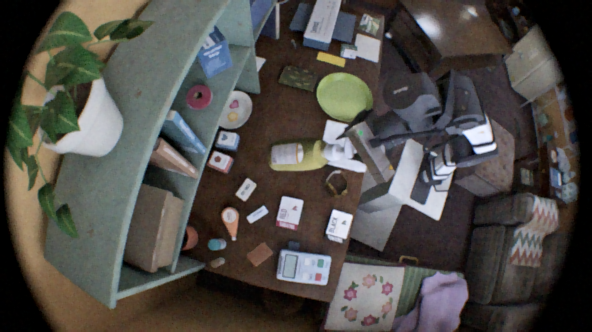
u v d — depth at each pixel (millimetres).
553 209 1006
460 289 995
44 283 272
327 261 764
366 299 939
